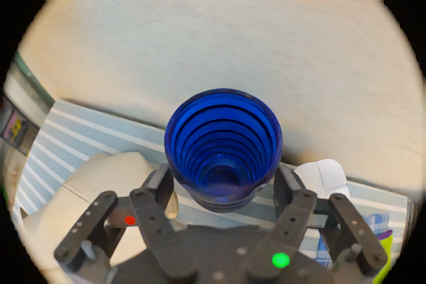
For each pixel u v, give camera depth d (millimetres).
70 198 149
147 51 181
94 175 166
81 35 173
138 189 101
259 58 152
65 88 322
